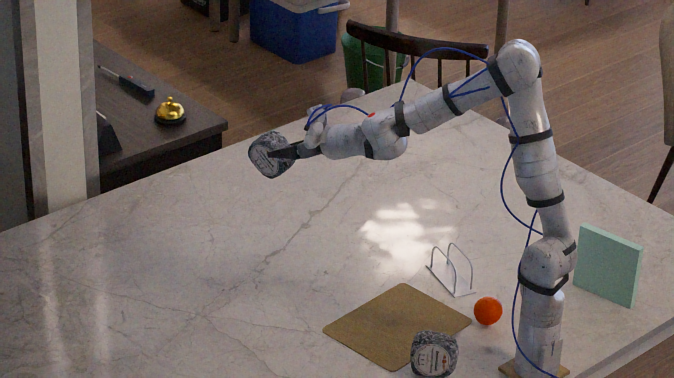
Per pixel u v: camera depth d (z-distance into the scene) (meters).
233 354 3.342
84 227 3.777
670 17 5.242
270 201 3.916
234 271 3.629
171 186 3.966
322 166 4.083
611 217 3.899
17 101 3.736
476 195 3.975
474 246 3.759
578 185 4.037
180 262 3.655
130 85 4.470
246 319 3.459
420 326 3.452
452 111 3.071
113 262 3.644
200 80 6.552
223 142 6.077
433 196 3.964
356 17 7.181
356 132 3.182
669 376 4.813
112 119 4.304
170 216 3.836
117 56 4.664
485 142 4.229
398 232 3.805
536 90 3.093
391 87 4.506
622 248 3.485
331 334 3.415
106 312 3.463
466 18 7.215
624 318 3.504
